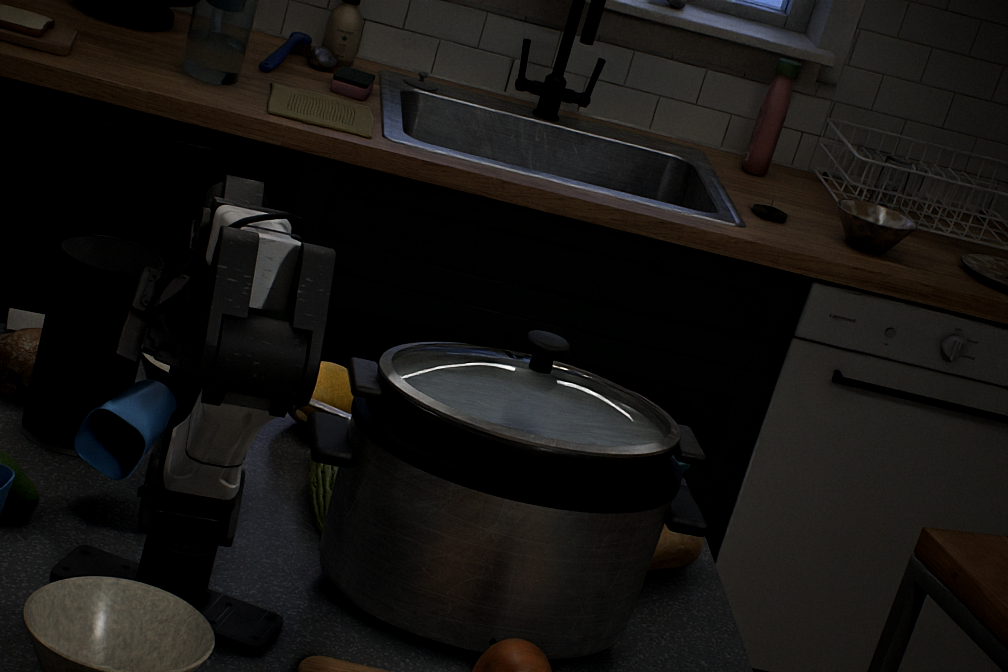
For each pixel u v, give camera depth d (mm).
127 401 1968
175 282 1985
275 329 1611
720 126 4208
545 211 3582
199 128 3513
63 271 2055
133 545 1961
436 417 1864
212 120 3487
